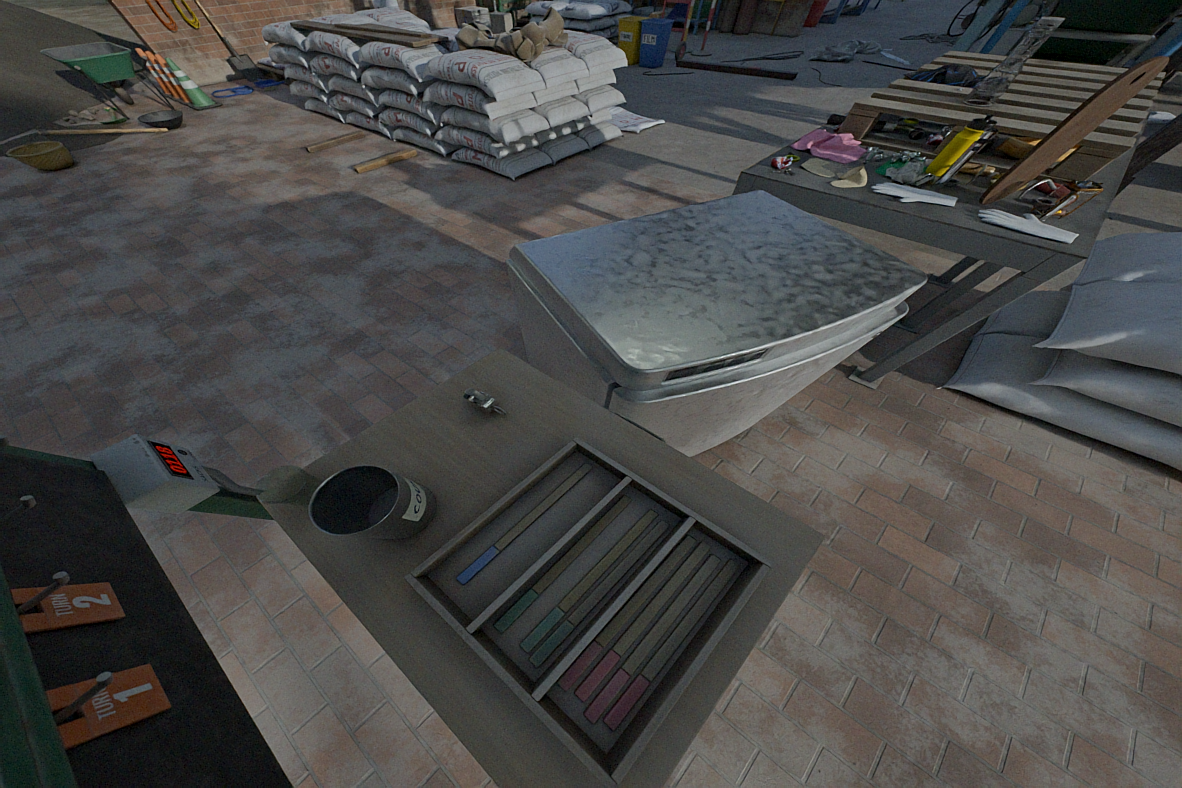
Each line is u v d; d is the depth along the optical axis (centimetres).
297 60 361.4
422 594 40.1
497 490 52.0
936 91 146.0
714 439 127.5
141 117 389.2
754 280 77.3
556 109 292.8
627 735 34.7
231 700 31.0
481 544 46.9
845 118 155.8
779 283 76.6
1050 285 212.8
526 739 36.3
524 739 36.3
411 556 46.8
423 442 56.9
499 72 248.7
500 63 250.7
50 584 29.1
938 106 137.7
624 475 49.0
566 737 33.0
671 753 35.5
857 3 772.8
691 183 298.4
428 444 56.6
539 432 57.6
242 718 30.3
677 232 89.1
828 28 653.1
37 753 16.6
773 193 133.6
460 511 50.2
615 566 45.1
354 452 56.0
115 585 32.9
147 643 30.3
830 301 72.8
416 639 41.5
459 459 55.0
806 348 76.8
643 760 35.3
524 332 125.0
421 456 55.4
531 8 555.7
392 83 304.2
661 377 65.9
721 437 130.5
